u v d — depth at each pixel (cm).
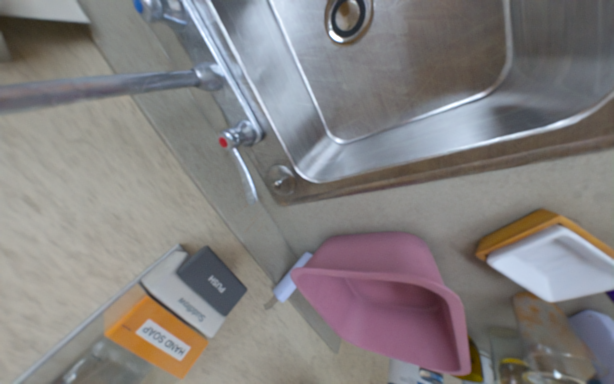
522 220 19.0
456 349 25.4
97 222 21.6
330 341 57.7
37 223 17.3
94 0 22.1
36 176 17.7
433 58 26.5
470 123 22.0
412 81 29.5
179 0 21.0
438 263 29.5
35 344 15.5
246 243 38.2
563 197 16.6
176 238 29.1
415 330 36.4
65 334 17.4
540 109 16.5
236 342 34.0
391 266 22.6
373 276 21.8
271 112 28.5
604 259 14.0
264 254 41.7
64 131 20.0
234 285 25.5
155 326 17.8
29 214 16.9
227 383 30.9
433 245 28.0
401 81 30.3
